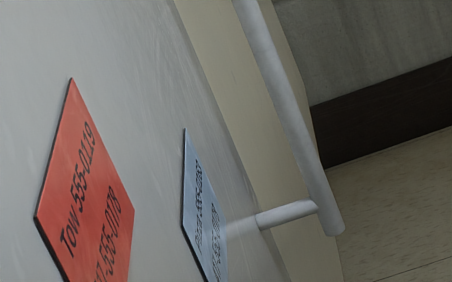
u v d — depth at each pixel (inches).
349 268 55.13
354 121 63.52
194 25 29.02
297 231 34.72
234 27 37.90
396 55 61.92
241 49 37.55
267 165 33.25
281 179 35.43
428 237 54.41
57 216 11.46
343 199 61.09
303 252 34.34
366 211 59.00
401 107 62.82
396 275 52.87
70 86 13.69
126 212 14.08
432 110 62.63
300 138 23.52
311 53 62.56
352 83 62.89
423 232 54.97
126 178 14.97
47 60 13.40
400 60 62.00
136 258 14.03
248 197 24.65
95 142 13.86
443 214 55.54
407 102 62.66
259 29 22.77
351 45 62.07
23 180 11.09
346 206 60.32
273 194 32.24
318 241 39.77
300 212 24.22
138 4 20.28
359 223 58.29
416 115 62.87
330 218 24.12
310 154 23.66
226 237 20.02
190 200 18.12
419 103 62.58
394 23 61.26
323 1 61.35
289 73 54.03
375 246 55.79
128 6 19.32
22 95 12.02
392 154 62.96
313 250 37.22
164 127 18.56
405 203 57.99
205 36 30.26
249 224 23.47
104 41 16.62
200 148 21.08
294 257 31.87
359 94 62.87
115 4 18.34
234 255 20.55
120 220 13.68
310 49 62.48
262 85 39.93
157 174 16.83
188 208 17.75
